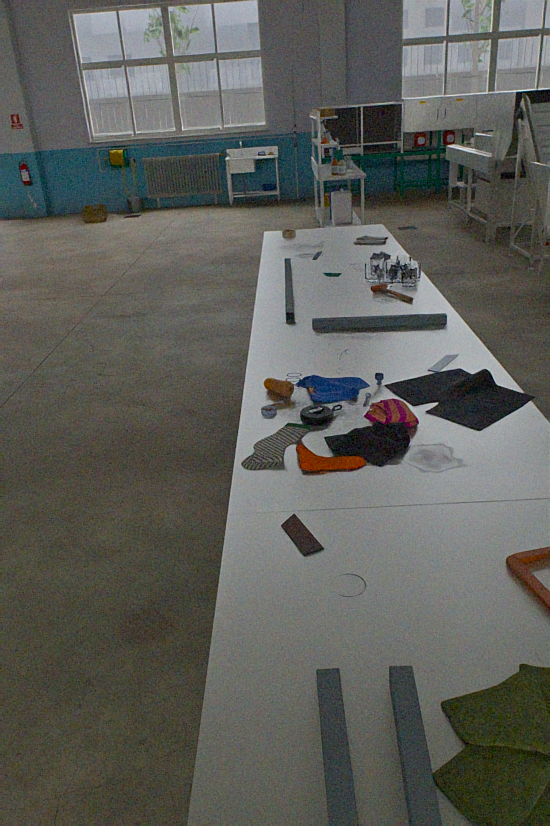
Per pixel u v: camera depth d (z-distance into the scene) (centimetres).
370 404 219.2
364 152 1193.0
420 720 102.8
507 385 225.9
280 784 98.9
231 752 104.4
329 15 1148.2
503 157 747.4
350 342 276.3
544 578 136.4
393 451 187.4
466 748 101.8
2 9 1148.9
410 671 111.7
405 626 126.6
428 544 149.2
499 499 163.6
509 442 189.5
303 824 93.2
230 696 114.3
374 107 1203.4
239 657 122.3
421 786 93.0
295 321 307.9
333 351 267.8
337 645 123.4
